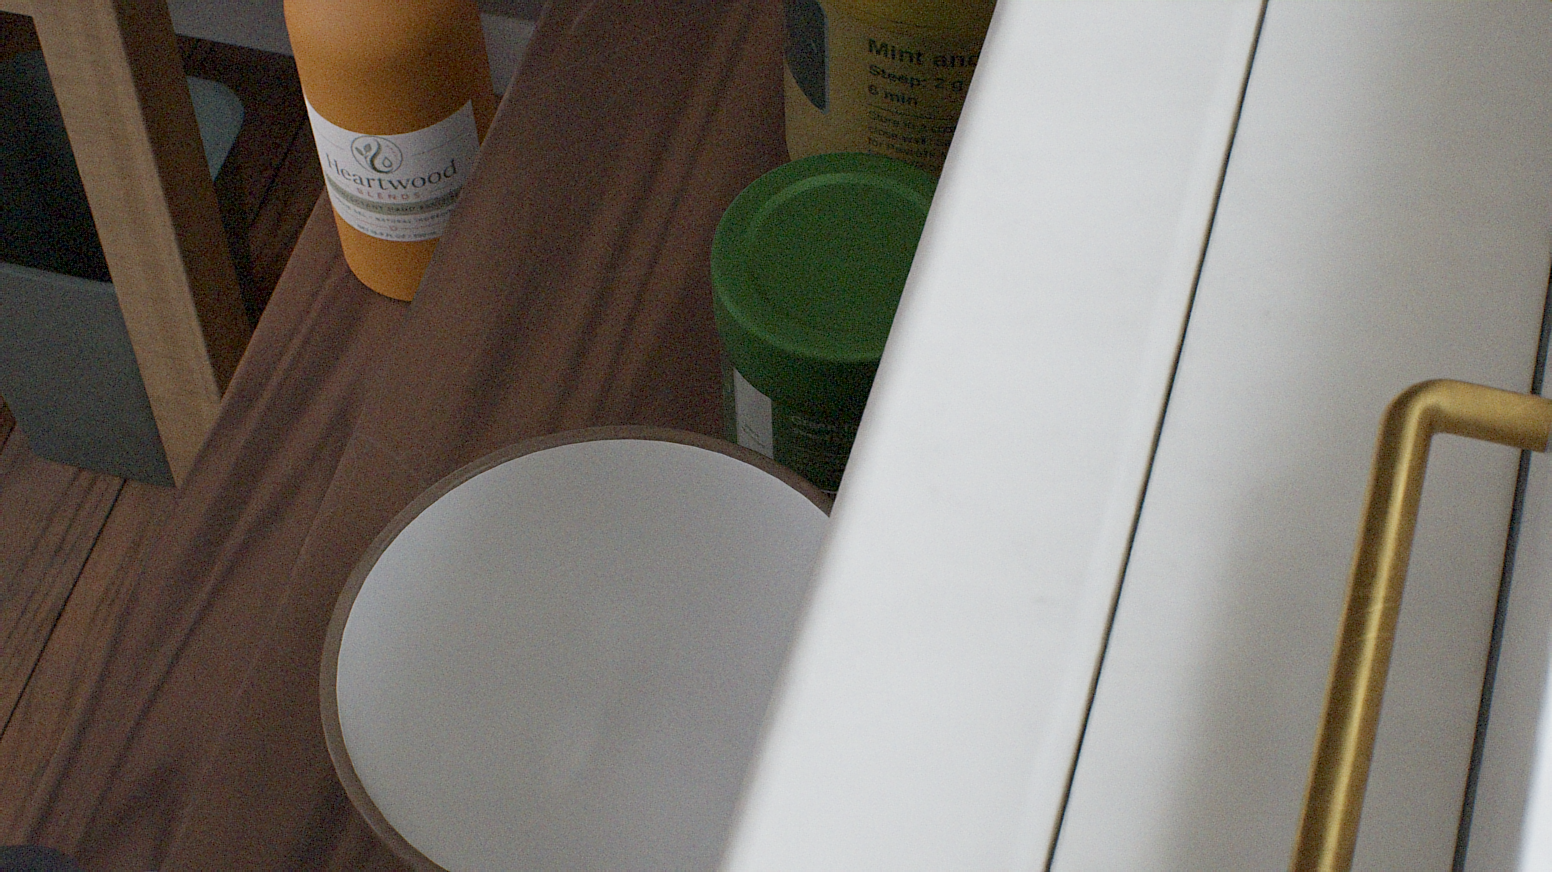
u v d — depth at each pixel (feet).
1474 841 1.345
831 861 1.382
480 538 2.135
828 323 2.139
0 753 7.341
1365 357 1.548
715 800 2.128
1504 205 1.606
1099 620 1.464
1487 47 1.675
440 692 2.130
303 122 8.557
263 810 2.156
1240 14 1.696
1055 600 1.464
